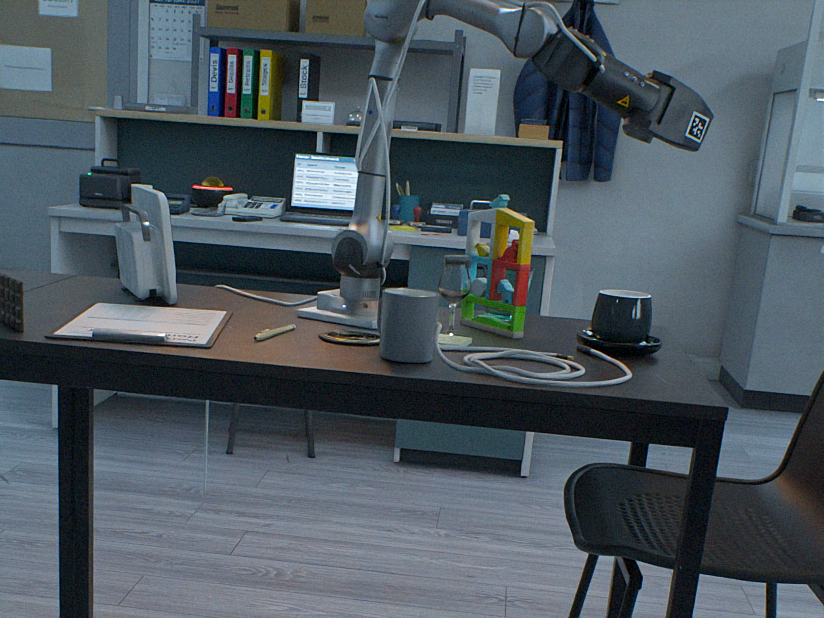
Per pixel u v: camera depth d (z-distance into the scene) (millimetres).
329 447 3952
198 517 3168
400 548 3040
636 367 1675
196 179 4199
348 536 3102
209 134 4147
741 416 4861
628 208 5479
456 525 3250
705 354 5621
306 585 2751
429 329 1579
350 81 5492
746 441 4440
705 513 1497
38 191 5871
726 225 5439
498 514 3371
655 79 1713
